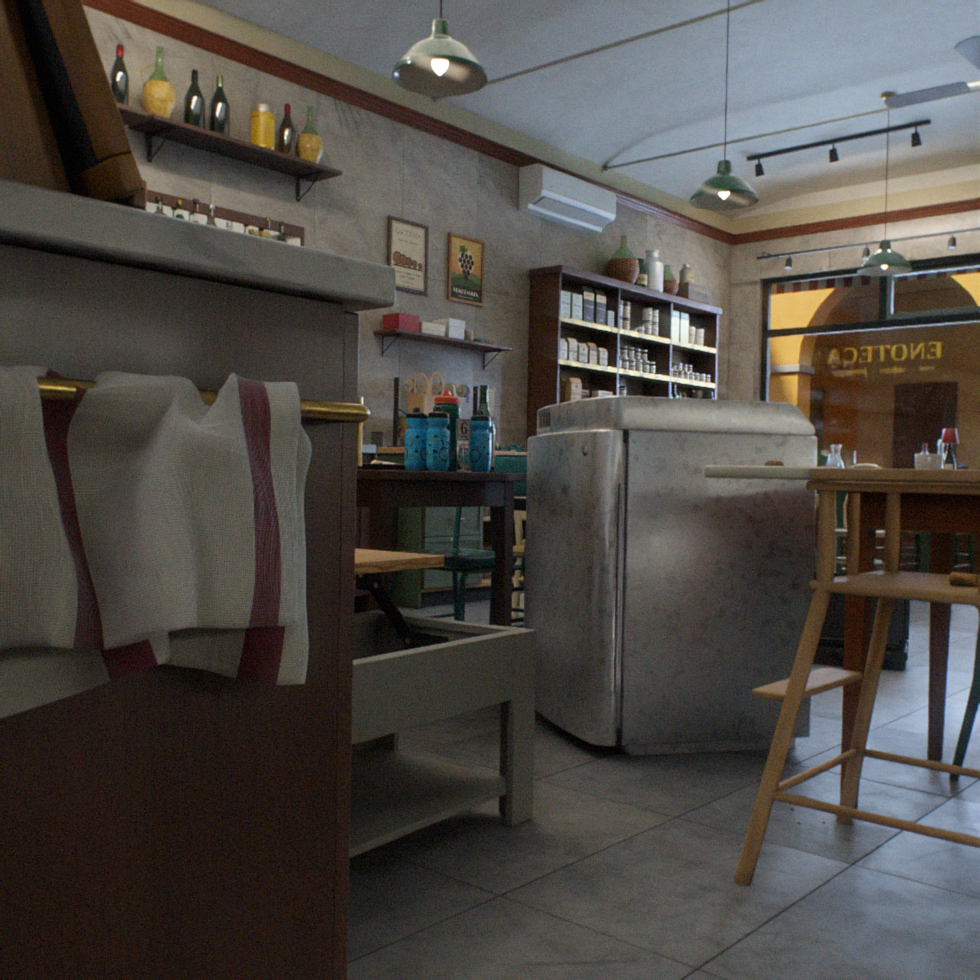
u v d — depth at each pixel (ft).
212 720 2.185
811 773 6.757
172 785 2.117
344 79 20.120
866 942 5.583
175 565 1.811
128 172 2.021
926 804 8.018
